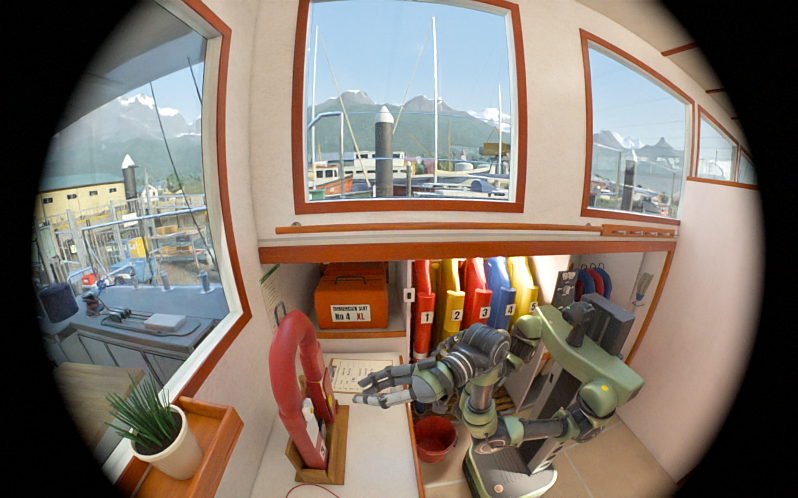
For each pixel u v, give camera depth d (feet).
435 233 2.774
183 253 15.369
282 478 1.716
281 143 2.297
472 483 3.276
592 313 2.093
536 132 2.468
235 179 2.049
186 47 1.547
